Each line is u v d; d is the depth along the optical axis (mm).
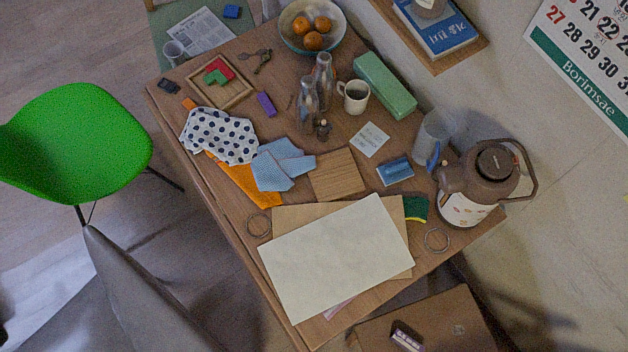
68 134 1903
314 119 1532
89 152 1878
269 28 1767
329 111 1649
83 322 1614
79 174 1839
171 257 2192
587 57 1011
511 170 1235
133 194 2295
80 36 2610
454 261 2147
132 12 2677
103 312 1634
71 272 2155
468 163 1259
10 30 2611
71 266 2164
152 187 2310
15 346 2036
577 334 1598
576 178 1231
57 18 2648
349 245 1475
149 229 2236
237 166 1554
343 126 1630
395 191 1551
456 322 1694
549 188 1341
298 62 1717
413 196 1547
